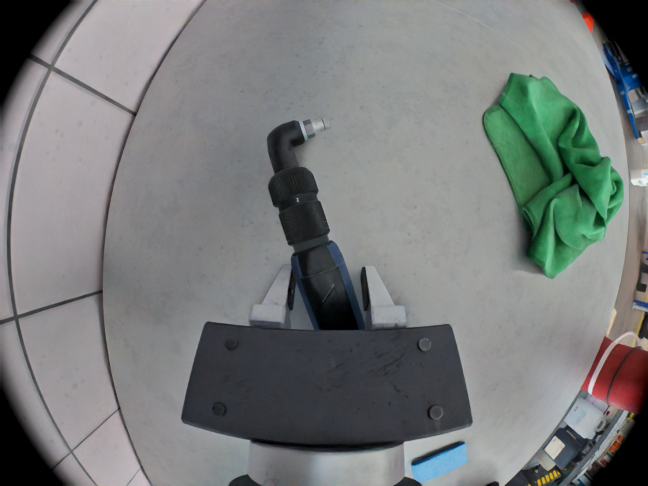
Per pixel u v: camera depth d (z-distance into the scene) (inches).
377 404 2.65
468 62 5.22
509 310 5.87
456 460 6.17
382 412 2.56
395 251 5.74
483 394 6.13
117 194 5.65
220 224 5.72
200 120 5.48
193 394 2.61
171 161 5.58
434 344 3.27
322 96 5.43
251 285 5.84
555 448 21.19
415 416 2.47
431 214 5.66
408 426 2.37
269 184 4.76
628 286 40.98
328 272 4.64
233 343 3.24
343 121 5.49
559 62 4.92
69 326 4.57
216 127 5.51
